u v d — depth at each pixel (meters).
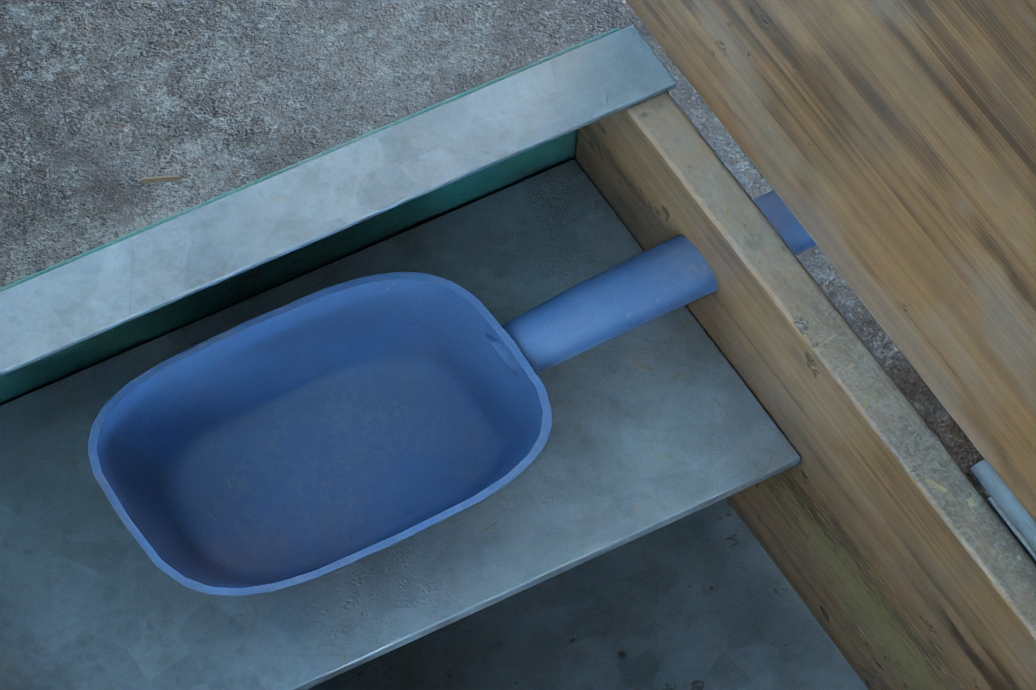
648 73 0.801
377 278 0.825
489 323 0.820
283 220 0.783
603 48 0.804
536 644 1.069
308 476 0.859
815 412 0.813
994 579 0.748
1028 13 0.634
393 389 0.870
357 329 0.851
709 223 0.792
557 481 0.861
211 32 1.469
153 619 0.844
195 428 0.857
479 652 1.084
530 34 1.469
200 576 0.812
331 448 0.862
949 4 0.659
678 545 1.031
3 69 1.460
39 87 1.456
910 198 0.717
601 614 1.052
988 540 0.752
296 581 0.790
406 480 0.858
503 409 0.848
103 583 0.848
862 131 0.721
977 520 0.754
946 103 0.681
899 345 0.758
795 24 0.724
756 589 1.014
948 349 0.737
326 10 1.474
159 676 0.837
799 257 1.421
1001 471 0.743
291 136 1.446
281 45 1.466
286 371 0.856
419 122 0.794
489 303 0.883
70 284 0.775
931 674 0.884
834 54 0.715
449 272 0.887
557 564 0.851
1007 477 0.742
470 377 0.860
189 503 0.855
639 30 1.470
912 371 1.398
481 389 0.858
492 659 1.081
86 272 0.777
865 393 0.768
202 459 0.861
